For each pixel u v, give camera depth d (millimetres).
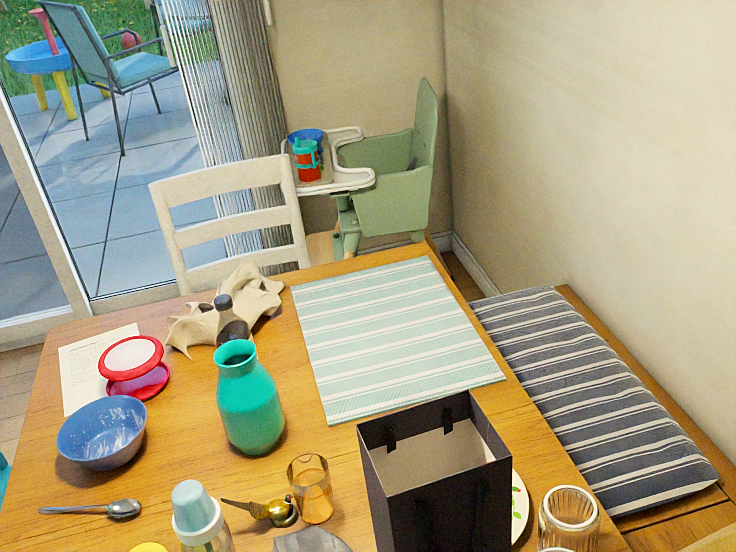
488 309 1824
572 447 1396
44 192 2555
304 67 2481
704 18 1177
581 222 1802
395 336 1354
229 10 2198
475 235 2713
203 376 1319
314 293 1512
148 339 1310
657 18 1302
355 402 1207
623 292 1669
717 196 1251
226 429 1108
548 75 1795
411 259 1586
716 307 1327
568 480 1020
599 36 1514
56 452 1189
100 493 1100
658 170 1413
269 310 1428
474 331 1337
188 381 1311
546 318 1759
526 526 962
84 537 1030
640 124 1438
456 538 641
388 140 2364
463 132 2571
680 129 1312
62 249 2636
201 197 1786
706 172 1266
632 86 1435
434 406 676
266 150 2475
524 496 985
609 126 1560
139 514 1055
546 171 1941
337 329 1394
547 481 1023
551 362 1617
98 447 1174
